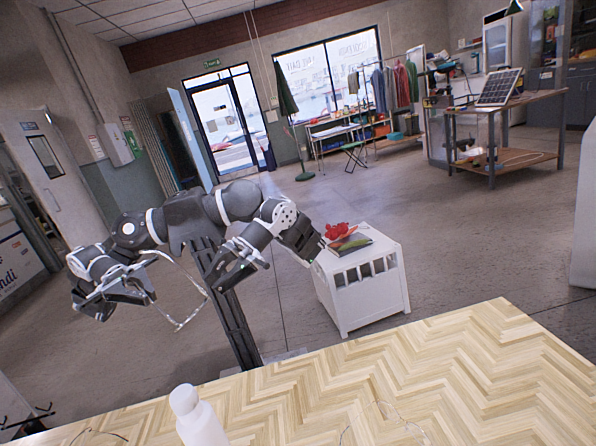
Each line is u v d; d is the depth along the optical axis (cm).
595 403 61.1
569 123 436.2
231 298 95.1
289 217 63.7
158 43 647.2
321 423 71.5
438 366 76.9
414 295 214.4
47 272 457.3
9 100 387.4
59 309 345.0
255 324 230.8
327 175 572.7
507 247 236.3
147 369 216.9
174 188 655.1
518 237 244.3
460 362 76.3
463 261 234.7
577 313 168.2
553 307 175.7
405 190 400.1
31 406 213.8
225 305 95.8
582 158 154.5
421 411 68.1
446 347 81.3
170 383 199.0
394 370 79.0
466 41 663.1
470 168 363.9
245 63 686.0
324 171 576.4
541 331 78.4
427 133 452.8
